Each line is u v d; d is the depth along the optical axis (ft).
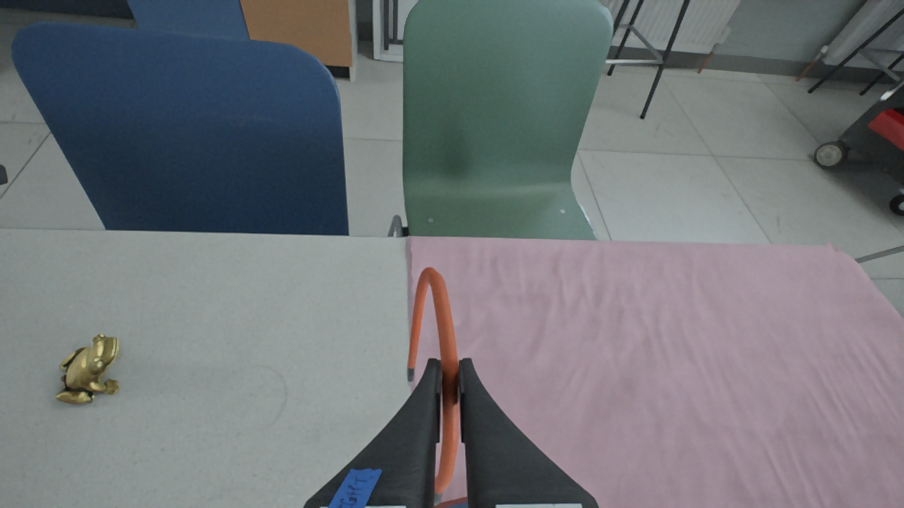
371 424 1.124
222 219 2.286
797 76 8.142
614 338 1.374
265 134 1.983
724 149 6.360
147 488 0.978
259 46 1.717
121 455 1.011
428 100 2.604
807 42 7.620
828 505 1.146
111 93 1.803
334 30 5.488
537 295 1.437
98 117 1.868
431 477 0.297
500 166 3.044
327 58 5.783
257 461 1.039
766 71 7.995
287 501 0.998
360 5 6.491
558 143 3.022
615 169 5.738
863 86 8.273
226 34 5.417
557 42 2.532
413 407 0.366
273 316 1.272
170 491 0.981
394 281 1.400
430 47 2.394
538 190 3.144
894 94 5.499
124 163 2.026
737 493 1.135
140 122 1.901
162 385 1.116
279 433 1.083
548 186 3.169
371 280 1.391
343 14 5.338
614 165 5.787
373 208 4.763
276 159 2.075
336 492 0.258
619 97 6.868
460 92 2.619
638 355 1.348
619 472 1.129
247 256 1.386
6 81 5.245
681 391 1.292
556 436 1.164
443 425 0.470
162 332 1.200
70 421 1.040
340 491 0.258
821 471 1.200
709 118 6.835
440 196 2.979
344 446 1.084
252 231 2.352
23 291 1.220
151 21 5.219
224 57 1.737
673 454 1.175
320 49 5.675
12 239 1.315
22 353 1.119
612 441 1.175
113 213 2.205
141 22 5.219
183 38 1.678
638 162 5.896
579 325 1.387
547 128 2.922
